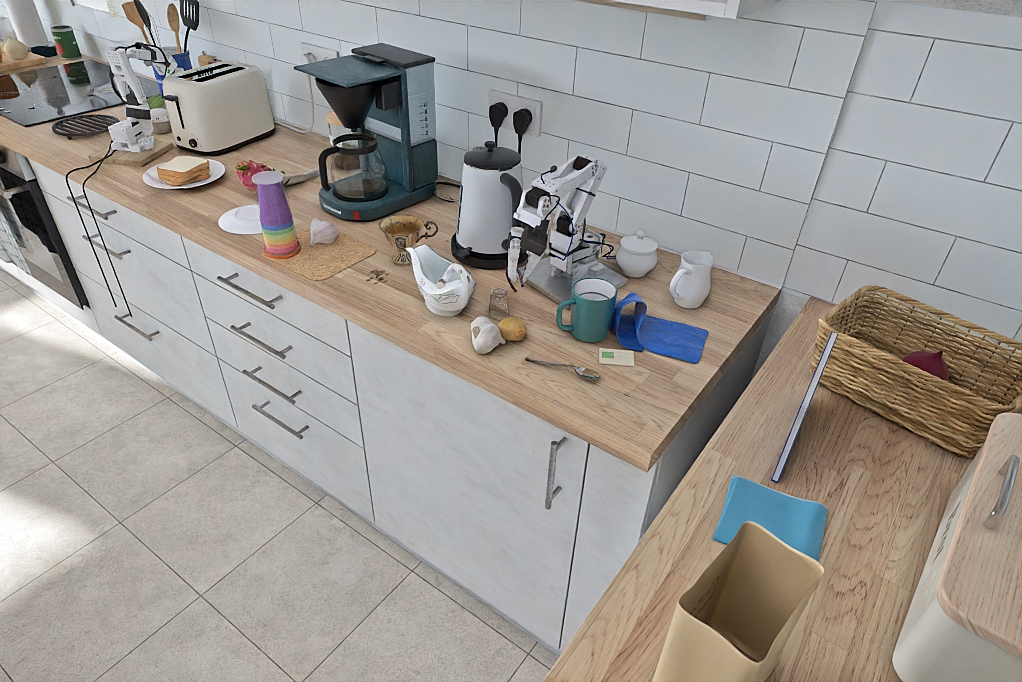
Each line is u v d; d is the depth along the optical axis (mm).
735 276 1442
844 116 1193
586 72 1439
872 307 1209
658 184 1463
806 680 742
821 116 1208
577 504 1243
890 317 1313
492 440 1307
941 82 1088
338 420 1661
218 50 2171
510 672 1660
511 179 1311
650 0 1004
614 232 1588
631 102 1410
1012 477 740
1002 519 737
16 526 1967
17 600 1781
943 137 1121
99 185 1740
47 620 1738
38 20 2695
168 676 1630
